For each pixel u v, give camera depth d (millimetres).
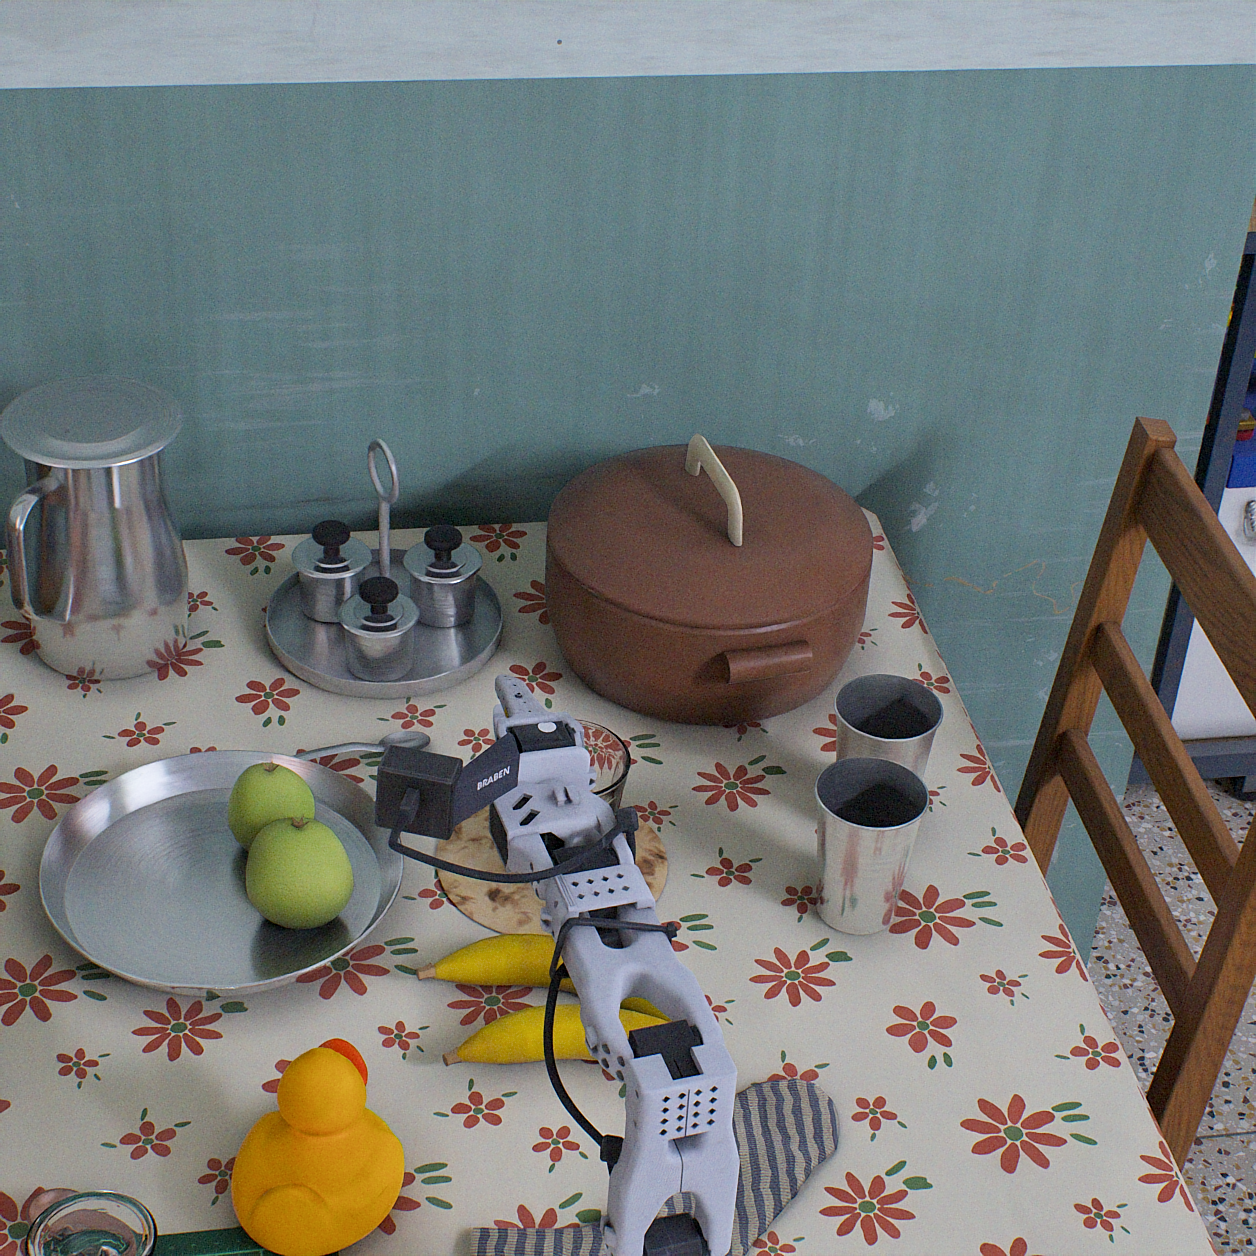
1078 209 1985
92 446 1739
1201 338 2080
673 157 1895
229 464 1987
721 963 1625
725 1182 1227
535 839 1317
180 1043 1539
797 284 1981
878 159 1927
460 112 1843
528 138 1865
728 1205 1238
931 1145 1502
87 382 1812
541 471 2043
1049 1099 1539
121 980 1582
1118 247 2013
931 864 1718
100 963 1560
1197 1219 1465
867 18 1856
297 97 1813
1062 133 1942
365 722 1816
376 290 1918
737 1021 1581
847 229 1959
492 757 1330
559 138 1869
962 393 2071
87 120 1796
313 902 1590
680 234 1936
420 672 1864
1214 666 2878
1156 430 1887
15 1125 1476
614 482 1870
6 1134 1470
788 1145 1484
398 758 1307
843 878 1624
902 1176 1481
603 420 2025
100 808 1700
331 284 1908
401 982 1594
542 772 1355
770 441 2066
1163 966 1836
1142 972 2748
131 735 1789
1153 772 1866
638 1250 1236
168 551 1814
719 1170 1220
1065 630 2244
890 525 2139
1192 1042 1768
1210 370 2101
